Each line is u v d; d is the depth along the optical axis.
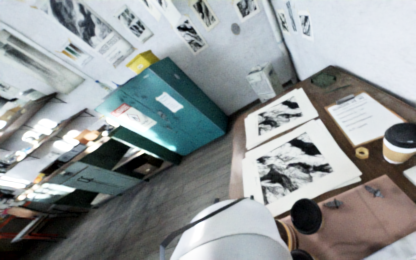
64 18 1.236
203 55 1.651
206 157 1.907
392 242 0.243
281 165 0.464
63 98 1.675
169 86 1.375
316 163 0.408
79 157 1.620
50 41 1.320
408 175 0.286
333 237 0.285
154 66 1.305
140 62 1.336
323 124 0.496
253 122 0.731
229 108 2.243
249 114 0.819
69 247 2.120
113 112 1.446
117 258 1.445
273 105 0.746
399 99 0.447
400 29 0.343
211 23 1.456
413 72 0.362
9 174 2.294
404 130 0.258
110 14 1.275
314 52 0.953
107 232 1.874
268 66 1.546
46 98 1.541
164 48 1.530
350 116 0.458
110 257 1.509
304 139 0.489
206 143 2.040
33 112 1.651
